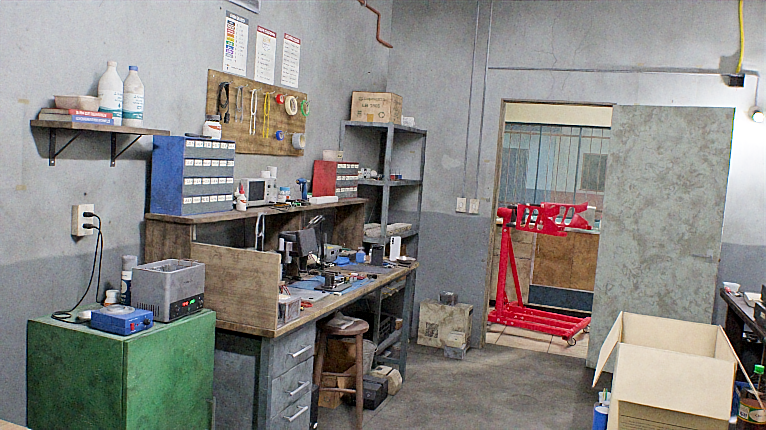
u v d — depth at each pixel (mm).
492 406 4010
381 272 3802
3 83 1986
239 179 3161
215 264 2508
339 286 3256
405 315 4296
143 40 2575
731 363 1731
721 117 4295
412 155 5360
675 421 1800
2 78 1981
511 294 6734
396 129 4725
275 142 3667
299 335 2751
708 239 4371
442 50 5213
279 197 3624
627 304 4725
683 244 4473
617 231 4755
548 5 4900
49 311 2254
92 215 2312
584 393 4350
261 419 2495
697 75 4568
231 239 3356
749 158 4484
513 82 5032
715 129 4321
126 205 2581
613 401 1866
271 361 2486
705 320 4397
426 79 5276
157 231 2599
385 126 4433
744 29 4440
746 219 4516
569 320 6031
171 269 2459
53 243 2243
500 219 6763
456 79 5189
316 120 4184
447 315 5131
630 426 1850
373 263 4018
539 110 8259
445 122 5244
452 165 5246
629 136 4679
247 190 3059
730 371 1726
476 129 5158
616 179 4747
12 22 1992
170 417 2255
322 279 3467
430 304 5179
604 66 4788
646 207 4621
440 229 5317
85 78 2307
